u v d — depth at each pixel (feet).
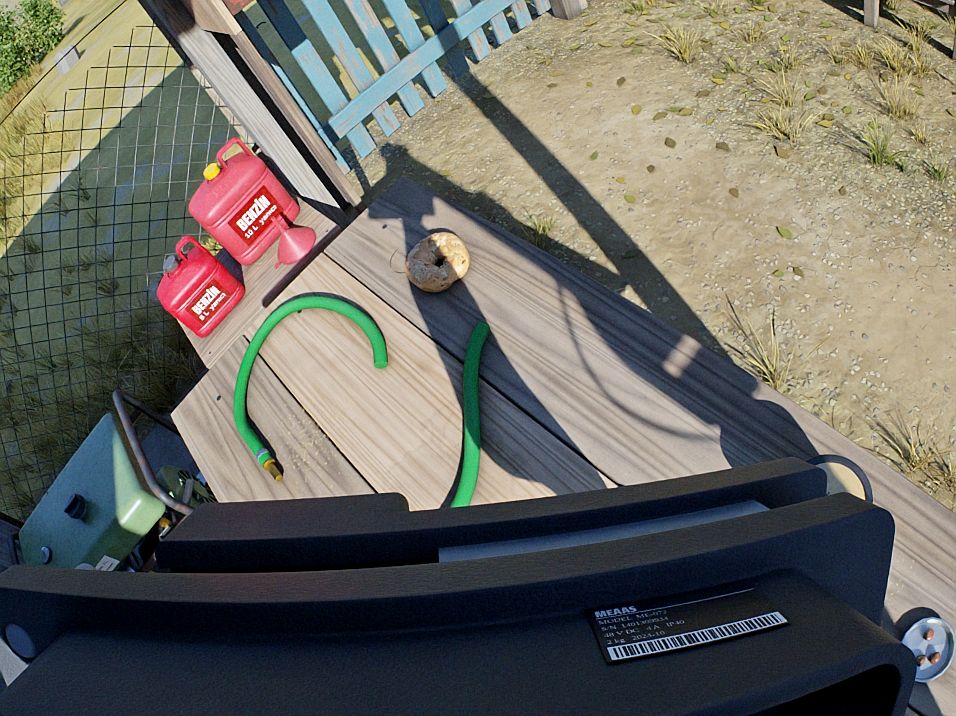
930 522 1.540
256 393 2.813
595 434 2.140
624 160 6.322
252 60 4.159
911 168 5.009
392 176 7.526
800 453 1.837
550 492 2.088
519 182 6.673
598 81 7.191
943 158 4.914
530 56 7.983
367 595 0.169
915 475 3.742
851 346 4.443
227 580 0.179
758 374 4.645
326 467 2.459
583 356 2.315
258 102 5.303
